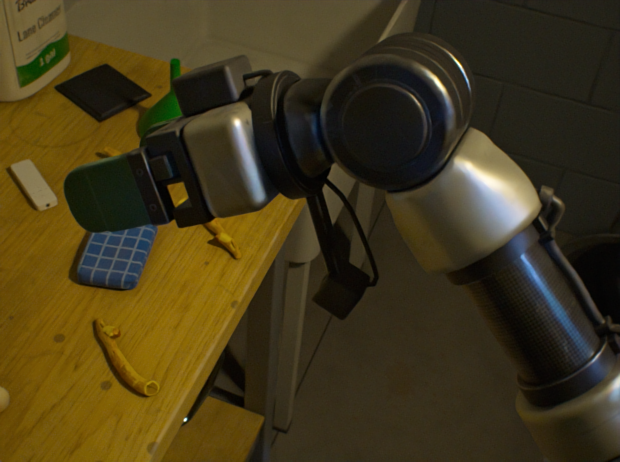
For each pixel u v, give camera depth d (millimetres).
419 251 458
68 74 1228
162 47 1759
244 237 1033
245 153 448
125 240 991
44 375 880
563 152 2217
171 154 464
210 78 472
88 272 957
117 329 906
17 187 1064
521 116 2191
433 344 2082
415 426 1921
